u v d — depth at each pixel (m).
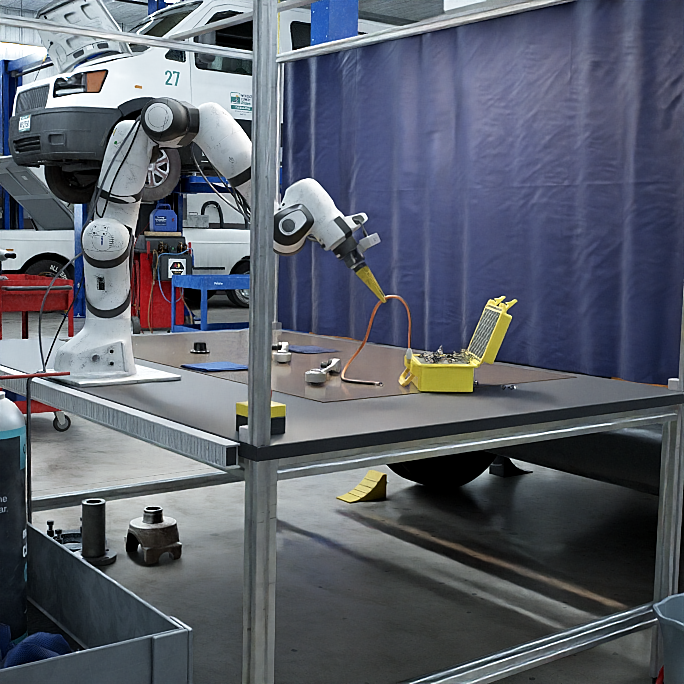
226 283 6.476
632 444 2.925
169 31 10.221
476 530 4.016
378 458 1.967
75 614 0.867
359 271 2.510
